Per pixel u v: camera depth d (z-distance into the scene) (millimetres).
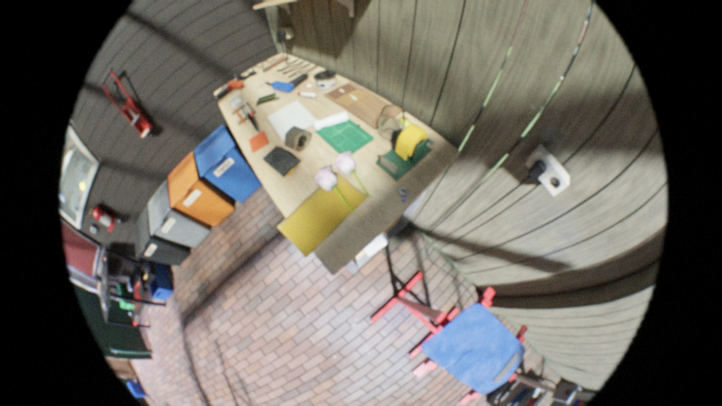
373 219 513
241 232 1416
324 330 1110
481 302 428
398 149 553
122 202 653
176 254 1139
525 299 712
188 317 1028
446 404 762
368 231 499
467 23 283
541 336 719
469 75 403
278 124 677
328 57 799
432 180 562
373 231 499
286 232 497
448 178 782
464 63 386
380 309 1175
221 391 716
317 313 1163
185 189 950
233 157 1158
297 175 577
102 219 394
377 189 551
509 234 652
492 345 358
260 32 889
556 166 313
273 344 1038
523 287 723
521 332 373
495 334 373
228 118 737
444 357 363
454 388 835
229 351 955
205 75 831
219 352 932
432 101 577
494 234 737
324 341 1073
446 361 357
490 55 310
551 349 633
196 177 987
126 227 752
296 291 1228
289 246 1372
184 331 948
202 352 891
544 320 645
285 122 679
